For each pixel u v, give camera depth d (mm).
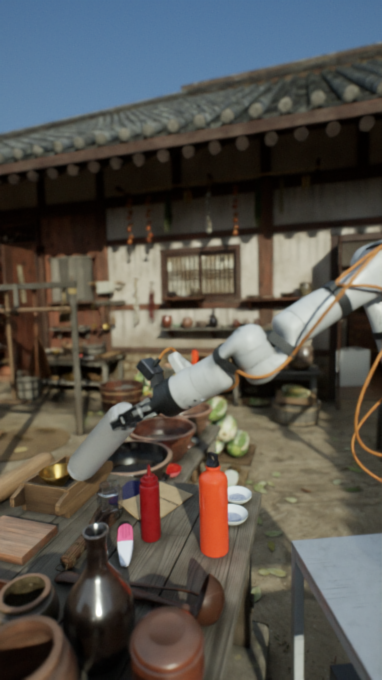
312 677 1212
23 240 8841
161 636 567
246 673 1111
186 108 4821
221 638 702
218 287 4994
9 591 690
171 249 5061
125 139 3805
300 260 4562
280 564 1738
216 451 2739
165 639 562
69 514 1114
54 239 5657
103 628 612
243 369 634
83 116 7131
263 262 4671
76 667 527
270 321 4716
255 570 1703
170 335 5081
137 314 5174
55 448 3221
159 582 848
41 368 3754
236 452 2885
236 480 2479
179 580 852
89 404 4683
